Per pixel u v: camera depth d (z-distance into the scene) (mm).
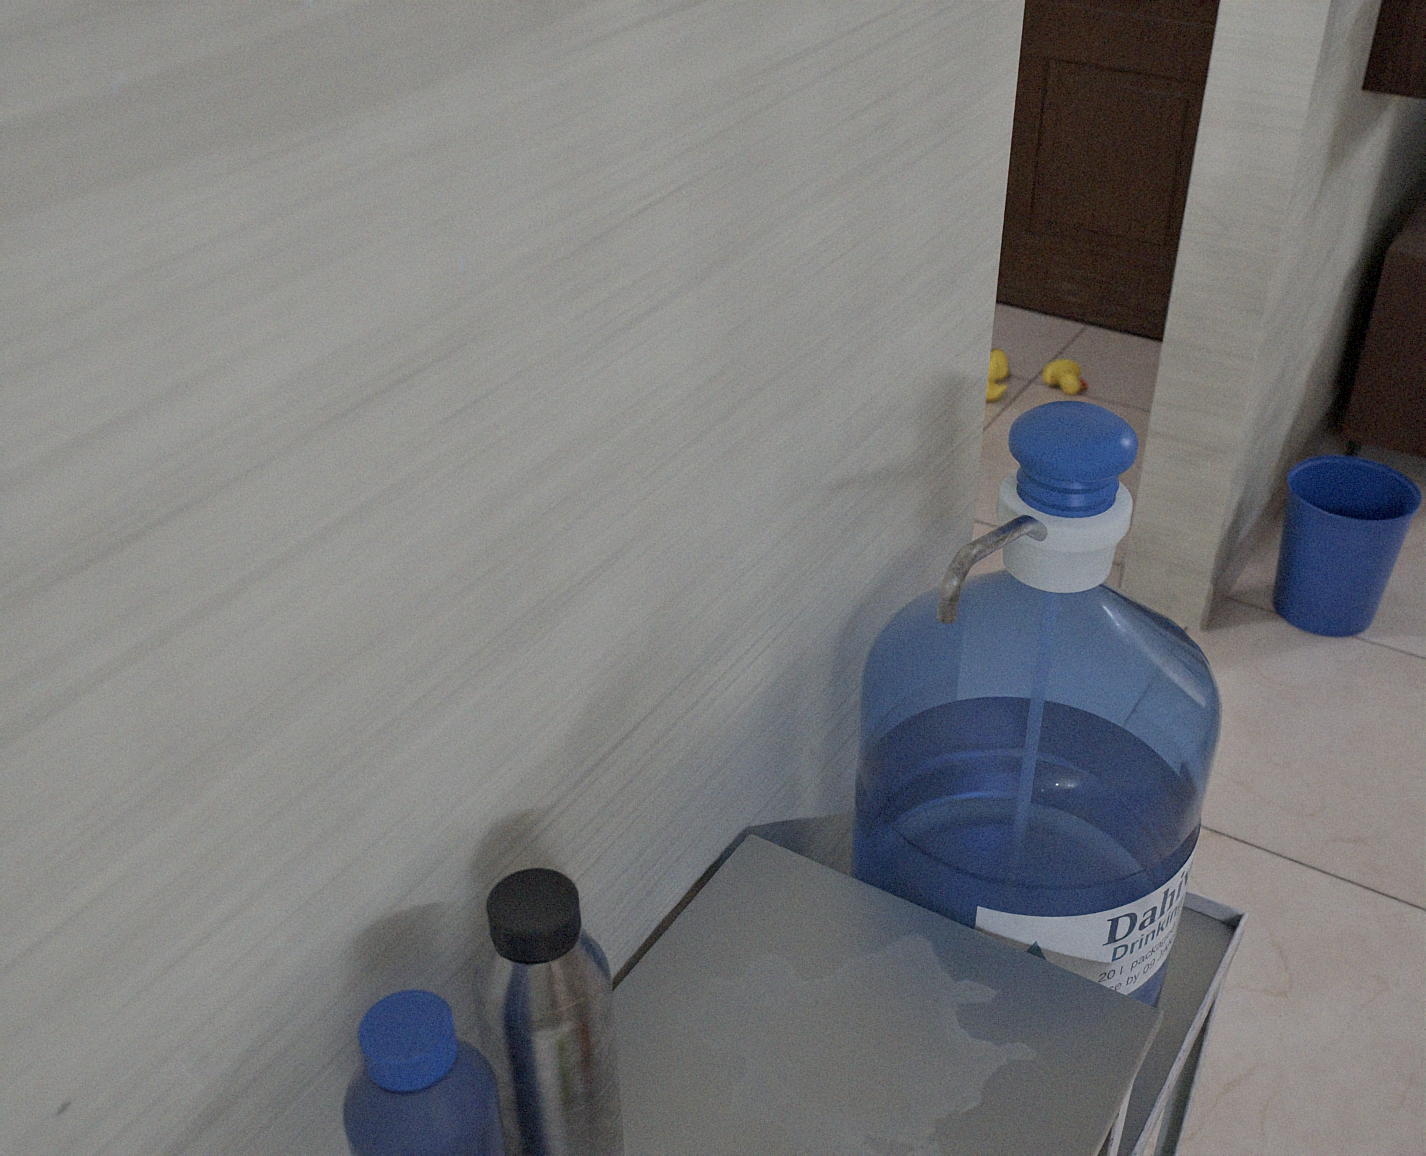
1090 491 1026
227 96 576
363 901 806
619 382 867
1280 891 2229
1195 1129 1903
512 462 802
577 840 988
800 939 1110
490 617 828
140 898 664
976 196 1237
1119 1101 998
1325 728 2526
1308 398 3020
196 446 614
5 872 597
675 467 951
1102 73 3450
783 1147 970
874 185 1071
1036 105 3560
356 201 649
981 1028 1045
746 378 995
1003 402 3448
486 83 697
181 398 601
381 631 751
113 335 564
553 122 746
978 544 924
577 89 755
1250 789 2407
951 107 1143
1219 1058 1990
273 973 759
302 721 721
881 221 1098
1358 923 2179
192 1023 719
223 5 562
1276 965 2116
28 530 558
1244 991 2079
